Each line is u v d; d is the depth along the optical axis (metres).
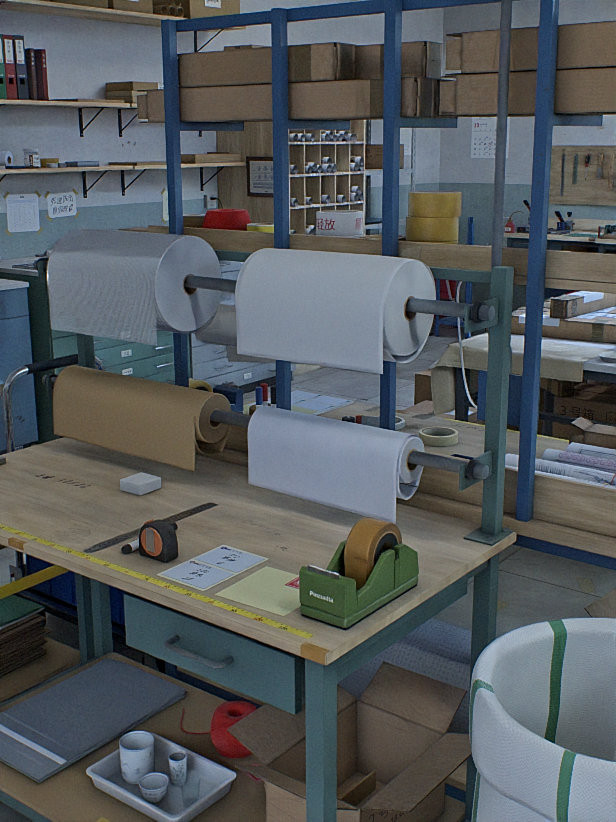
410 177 8.623
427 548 1.870
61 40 5.661
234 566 1.792
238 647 1.636
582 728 1.762
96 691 2.523
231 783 2.184
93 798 2.137
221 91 2.292
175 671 2.770
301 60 2.144
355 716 2.174
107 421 2.314
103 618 2.711
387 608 1.632
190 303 2.159
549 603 3.478
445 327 8.572
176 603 1.668
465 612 3.415
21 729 2.362
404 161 8.516
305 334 1.866
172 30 2.308
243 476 2.276
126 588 1.740
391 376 2.126
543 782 1.359
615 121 7.947
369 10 2.006
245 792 2.154
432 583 1.722
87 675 2.599
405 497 1.916
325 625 1.576
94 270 2.179
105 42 5.901
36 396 5.259
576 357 3.677
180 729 2.385
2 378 4.960
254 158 6.533
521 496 1.988
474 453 2.432
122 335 5.449
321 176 6.878
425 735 2.072
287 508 2.077
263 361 2.571
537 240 1.861
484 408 2.028
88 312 2.263
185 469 2.327
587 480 1.994
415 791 1.816
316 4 7.327
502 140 1.840
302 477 2.006
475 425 2.669
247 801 2.124
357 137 7.029
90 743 2.306
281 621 1.590
